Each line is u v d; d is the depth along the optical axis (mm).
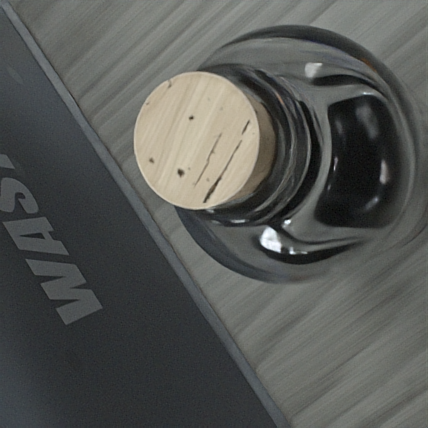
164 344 461
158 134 94
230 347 201
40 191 451
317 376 192
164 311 493
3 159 435
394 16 184
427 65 182
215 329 203
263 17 195
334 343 190
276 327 195
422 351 183
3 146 447
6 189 415
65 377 349
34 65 579
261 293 196
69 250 434
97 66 210
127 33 207
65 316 383
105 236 489
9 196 413
